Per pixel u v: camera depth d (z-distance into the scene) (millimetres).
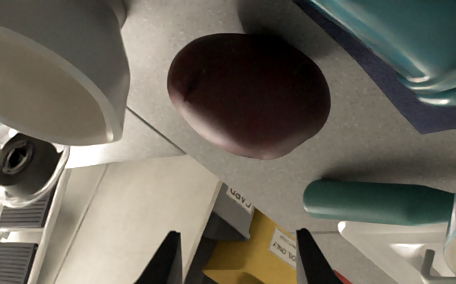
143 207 2685
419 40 252
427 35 249
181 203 2556
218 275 2809
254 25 457
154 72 545
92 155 715
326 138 541
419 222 521
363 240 663
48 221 2854
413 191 523
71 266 2782
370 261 705
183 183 2609
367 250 675
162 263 186
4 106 514
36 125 515
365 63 448
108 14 458
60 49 414
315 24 436
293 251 2761
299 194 634
